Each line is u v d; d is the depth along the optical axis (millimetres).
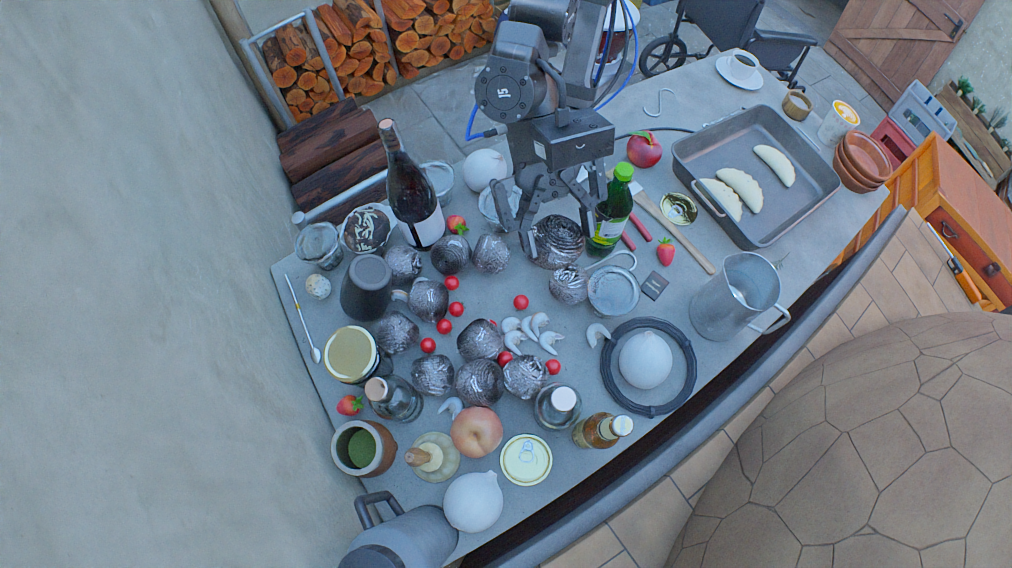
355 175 1348
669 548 522
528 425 633
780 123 857
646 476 597
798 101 927
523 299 689
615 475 751
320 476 486
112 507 151
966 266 1002
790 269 747
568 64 642
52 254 185
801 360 639
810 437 432
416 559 345
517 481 593
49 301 170
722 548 420
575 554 524
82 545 110
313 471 476
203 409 321
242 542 260
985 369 285
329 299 721
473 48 2217
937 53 1594
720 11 1459
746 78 968
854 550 271
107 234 271
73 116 244
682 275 741
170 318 337
